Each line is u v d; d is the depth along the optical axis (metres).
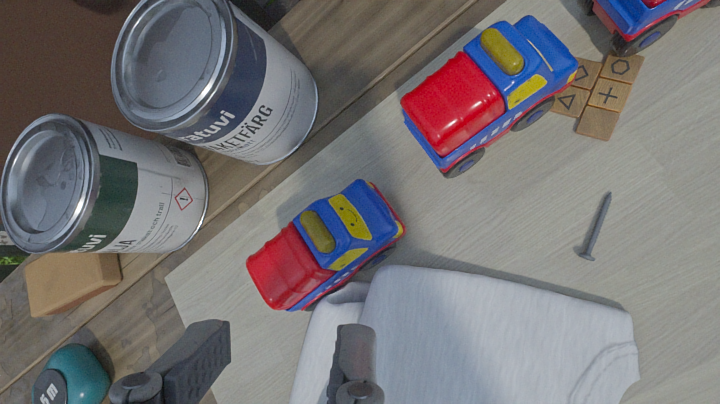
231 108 0.269
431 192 0.305
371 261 0.286
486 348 0.268
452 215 0.297
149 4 0.279
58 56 0.446
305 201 0.345
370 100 0.336
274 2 1.345
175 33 0.273
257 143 0.318
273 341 0.340
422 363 0.269
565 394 0.251
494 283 0.269
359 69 0.344
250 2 1.027
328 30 0.360
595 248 0.260
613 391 0.241
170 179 0.347
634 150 0.259
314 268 0.248
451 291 0.273
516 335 0.264
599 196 0.263
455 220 0.296
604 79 0.266
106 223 0.301
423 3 0.329
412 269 0.275
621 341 0.241
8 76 0.434
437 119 0.229
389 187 0.318
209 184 0.390
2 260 1.721
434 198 0.303
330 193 0.337
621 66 0.263
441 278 0.274
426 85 0.235
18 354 0.464
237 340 0.353
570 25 0.282
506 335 0.266
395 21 0.337
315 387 0.302
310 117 0.346
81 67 0.471
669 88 0.256
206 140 0.290
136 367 0.396
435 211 0.302
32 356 0.455
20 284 0.478
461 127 0.229
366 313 0.270
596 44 0.275
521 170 0.283
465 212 0.294
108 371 0.409
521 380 0.259
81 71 0.476
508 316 0.266
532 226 0.276
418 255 0.303
